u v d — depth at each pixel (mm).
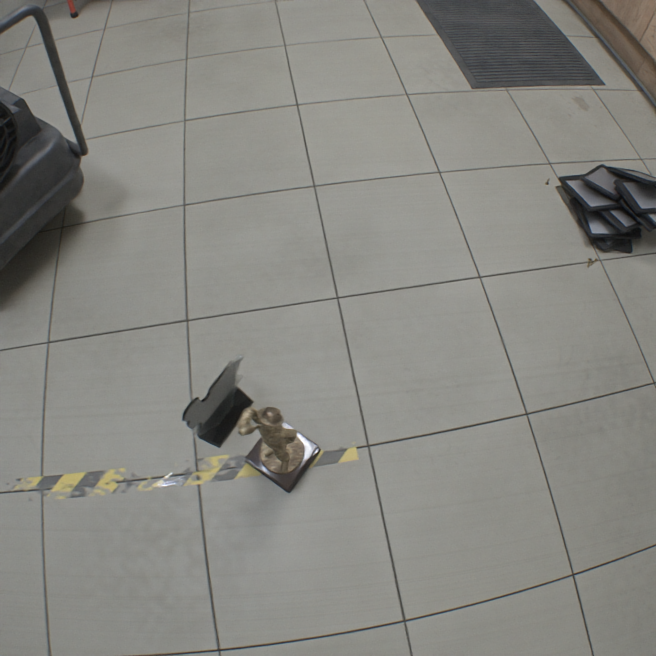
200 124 1327
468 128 1333
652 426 942
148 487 879
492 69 1467
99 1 1706
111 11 1660
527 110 1384
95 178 1234
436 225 1168
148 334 1026
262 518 860
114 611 769
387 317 1052
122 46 1532
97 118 1349
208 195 1202
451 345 1024
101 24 1613
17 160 912
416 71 1453
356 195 1207
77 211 1181
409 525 858
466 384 985
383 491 886
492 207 1200
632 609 774
